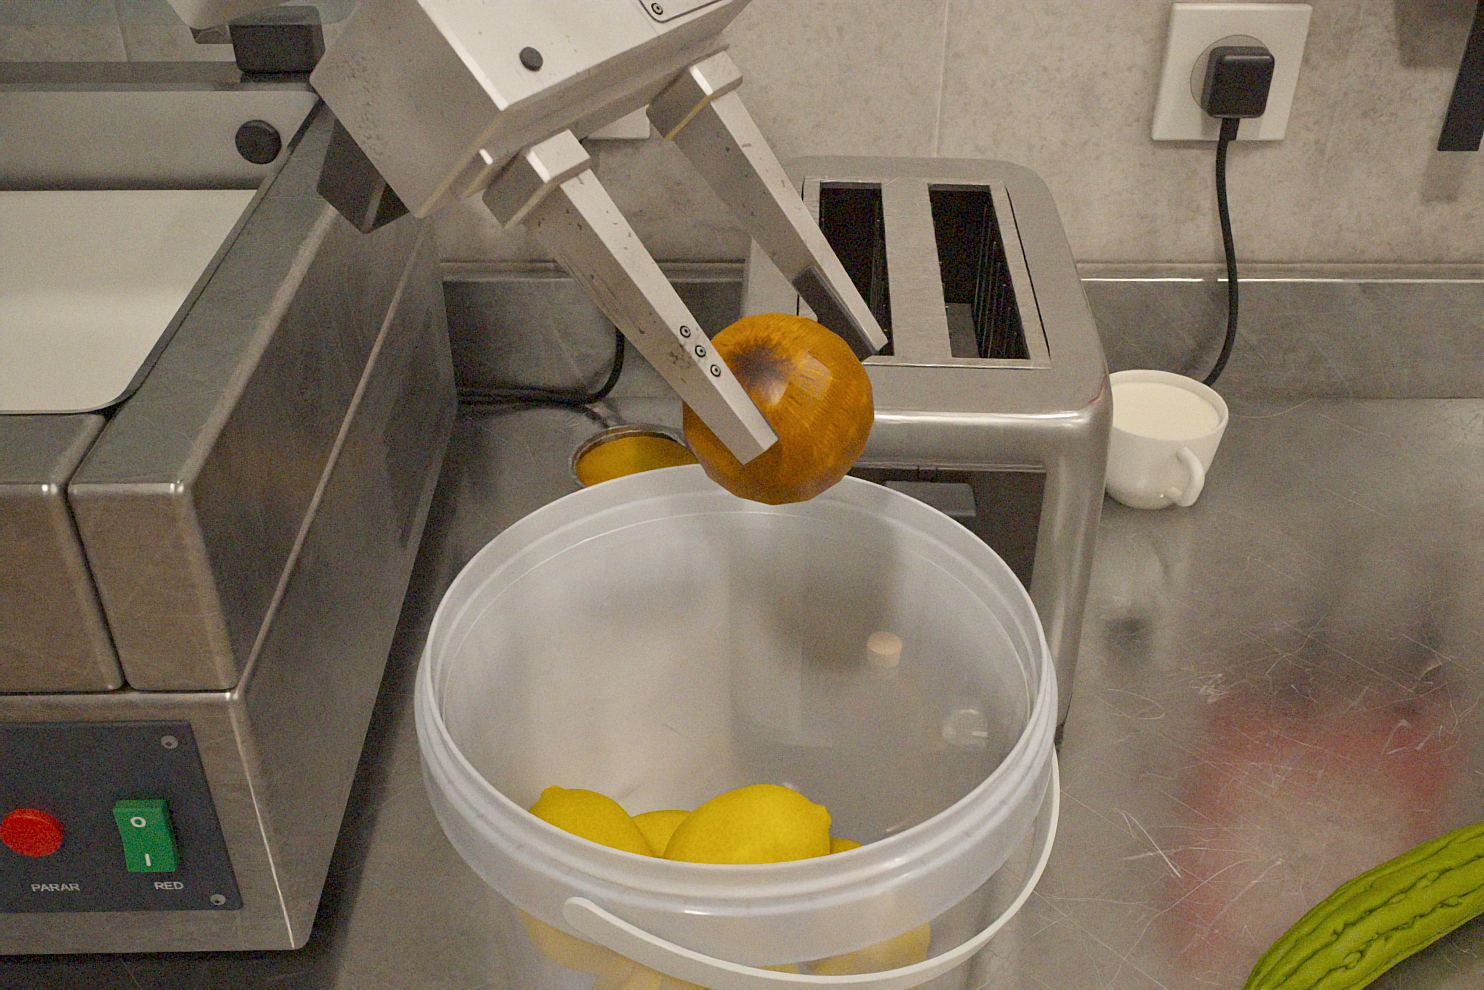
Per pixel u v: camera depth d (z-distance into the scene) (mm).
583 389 985
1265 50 859
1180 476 851
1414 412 978
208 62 798
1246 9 859
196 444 474
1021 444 600
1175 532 862
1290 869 648
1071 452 604
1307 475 914
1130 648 773
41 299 671
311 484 593
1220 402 868
